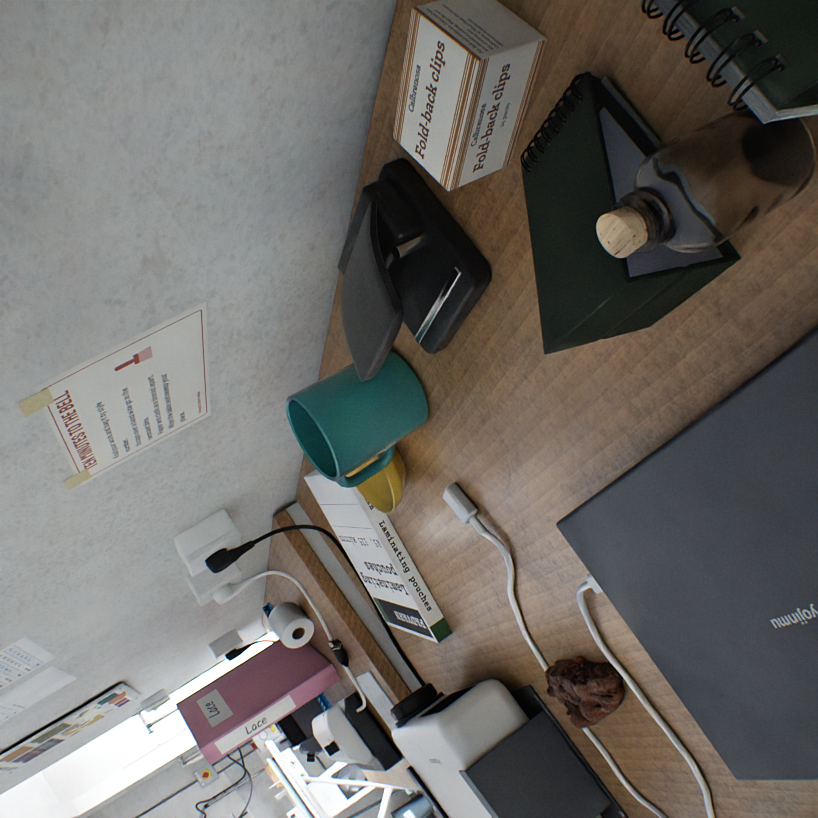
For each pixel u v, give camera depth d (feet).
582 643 2.089
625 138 1.093
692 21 0.600
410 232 1.625
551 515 1.900
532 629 2.328
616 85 1.095
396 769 4.983
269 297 2.189
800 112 0.632
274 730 19.276
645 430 1.442
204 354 2.221
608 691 1.975
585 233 1.082
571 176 1.126
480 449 2.049
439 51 1.162
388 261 1.705
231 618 6.079
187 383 2.303
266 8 1.280
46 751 6.003
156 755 17.618
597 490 1.677
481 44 1.124
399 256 1.631
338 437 2.031
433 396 2.129
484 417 1.948
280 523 4.077
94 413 2.096
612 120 1.094
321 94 1.579
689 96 0.997
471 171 1.332
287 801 20.267
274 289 2.168
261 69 1.408
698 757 1.834
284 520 4.087
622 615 1.678
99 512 2.696
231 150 1.559
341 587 4.001
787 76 0.557
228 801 20.010
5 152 1.186
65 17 1.044
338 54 1.501
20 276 1.463
